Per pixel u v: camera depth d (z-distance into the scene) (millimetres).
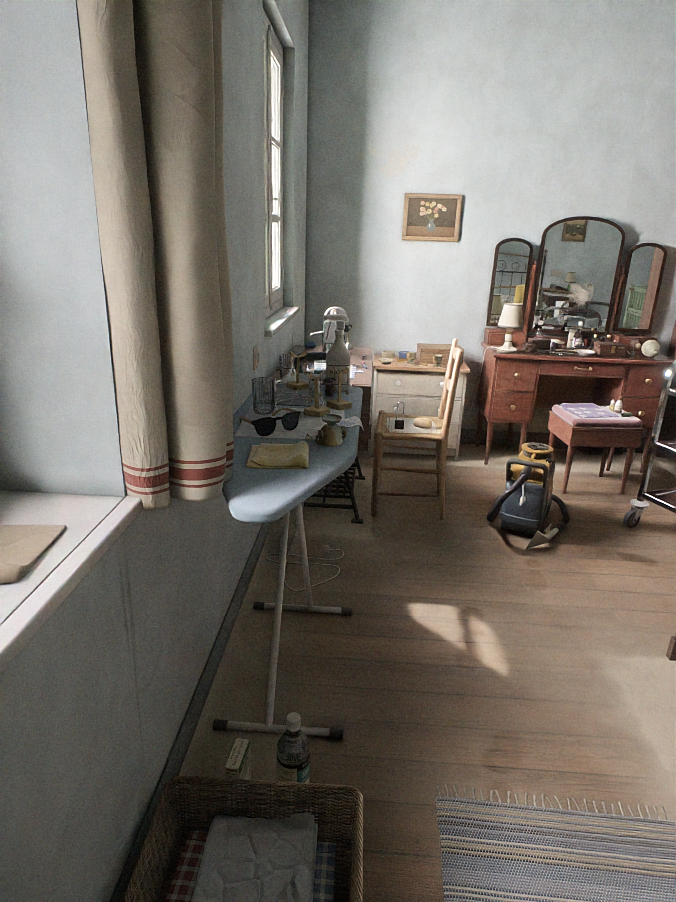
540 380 4051
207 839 1337
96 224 980
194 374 1088
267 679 1934
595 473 3789
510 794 1561
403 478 3600
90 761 1057
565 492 3460
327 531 2918
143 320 1024
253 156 2146
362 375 2773
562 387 4059
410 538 2880
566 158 3608
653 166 3596
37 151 947
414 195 3706
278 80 2942
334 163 3691
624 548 2859
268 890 1240
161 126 947
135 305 1011
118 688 1166
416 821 1480
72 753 987
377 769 1621
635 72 3438
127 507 1104
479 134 3591
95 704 1066
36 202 973
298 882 1257
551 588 2504
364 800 1530
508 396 3678
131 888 1146
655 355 3593
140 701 1291
